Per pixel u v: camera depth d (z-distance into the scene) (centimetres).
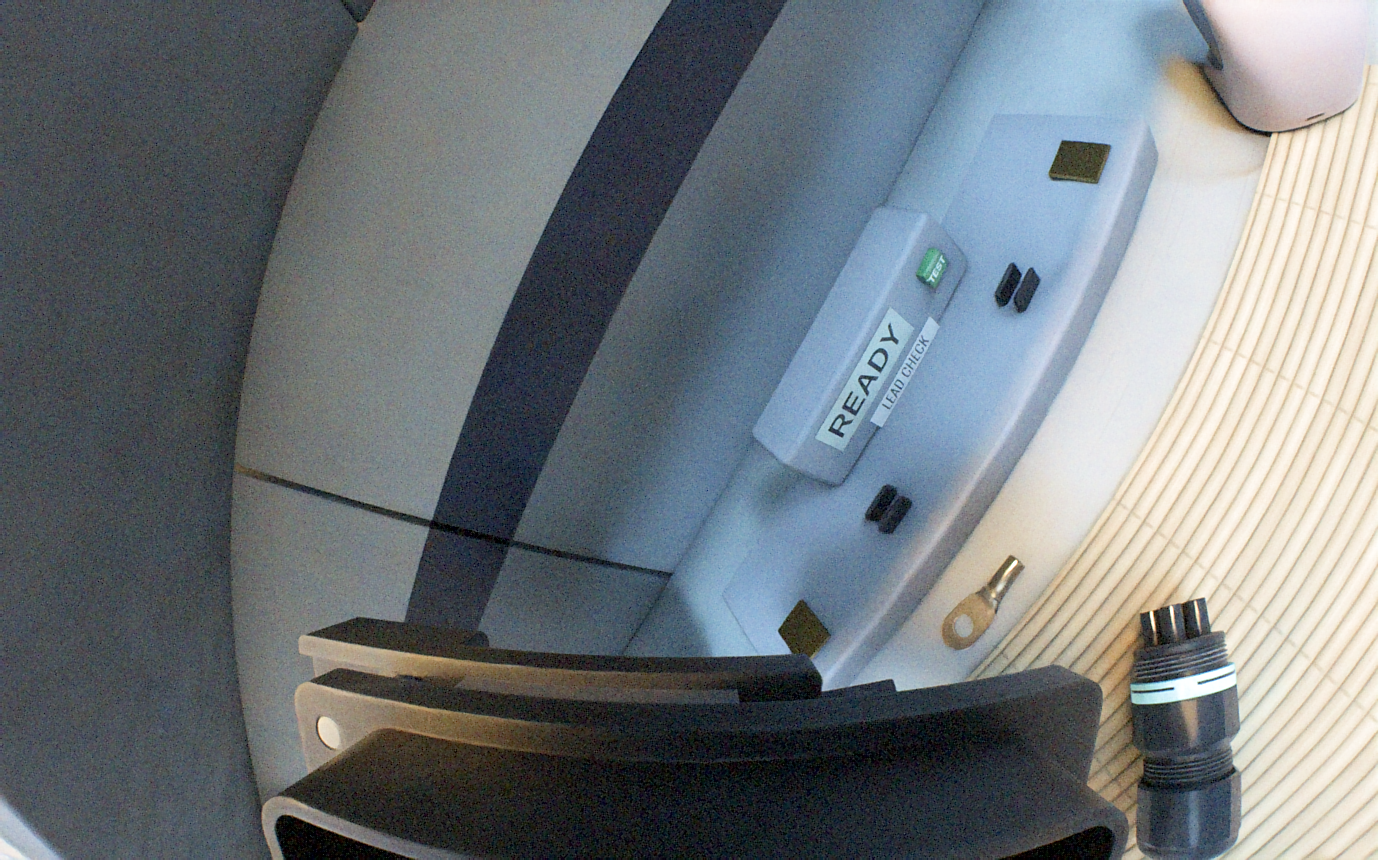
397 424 26.8
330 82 16.3
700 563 37.4
